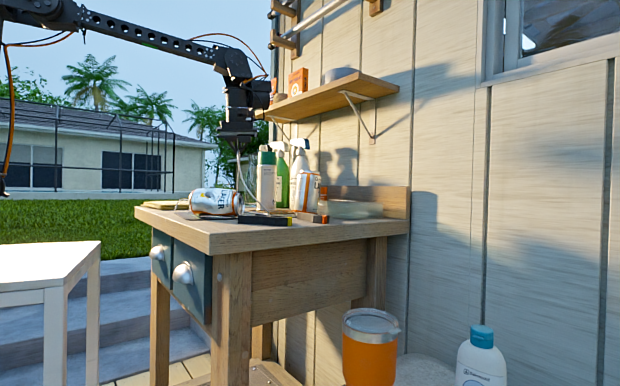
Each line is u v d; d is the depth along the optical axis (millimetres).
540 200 637
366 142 1011
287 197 1195
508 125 685
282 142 1199
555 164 618
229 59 791
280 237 605
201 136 40944
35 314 1777
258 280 647
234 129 820
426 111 842
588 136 579
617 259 547
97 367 861
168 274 861
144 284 2282
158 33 738
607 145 566
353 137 1057
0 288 501
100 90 29022
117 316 1774
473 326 490
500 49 750
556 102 618
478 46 736
